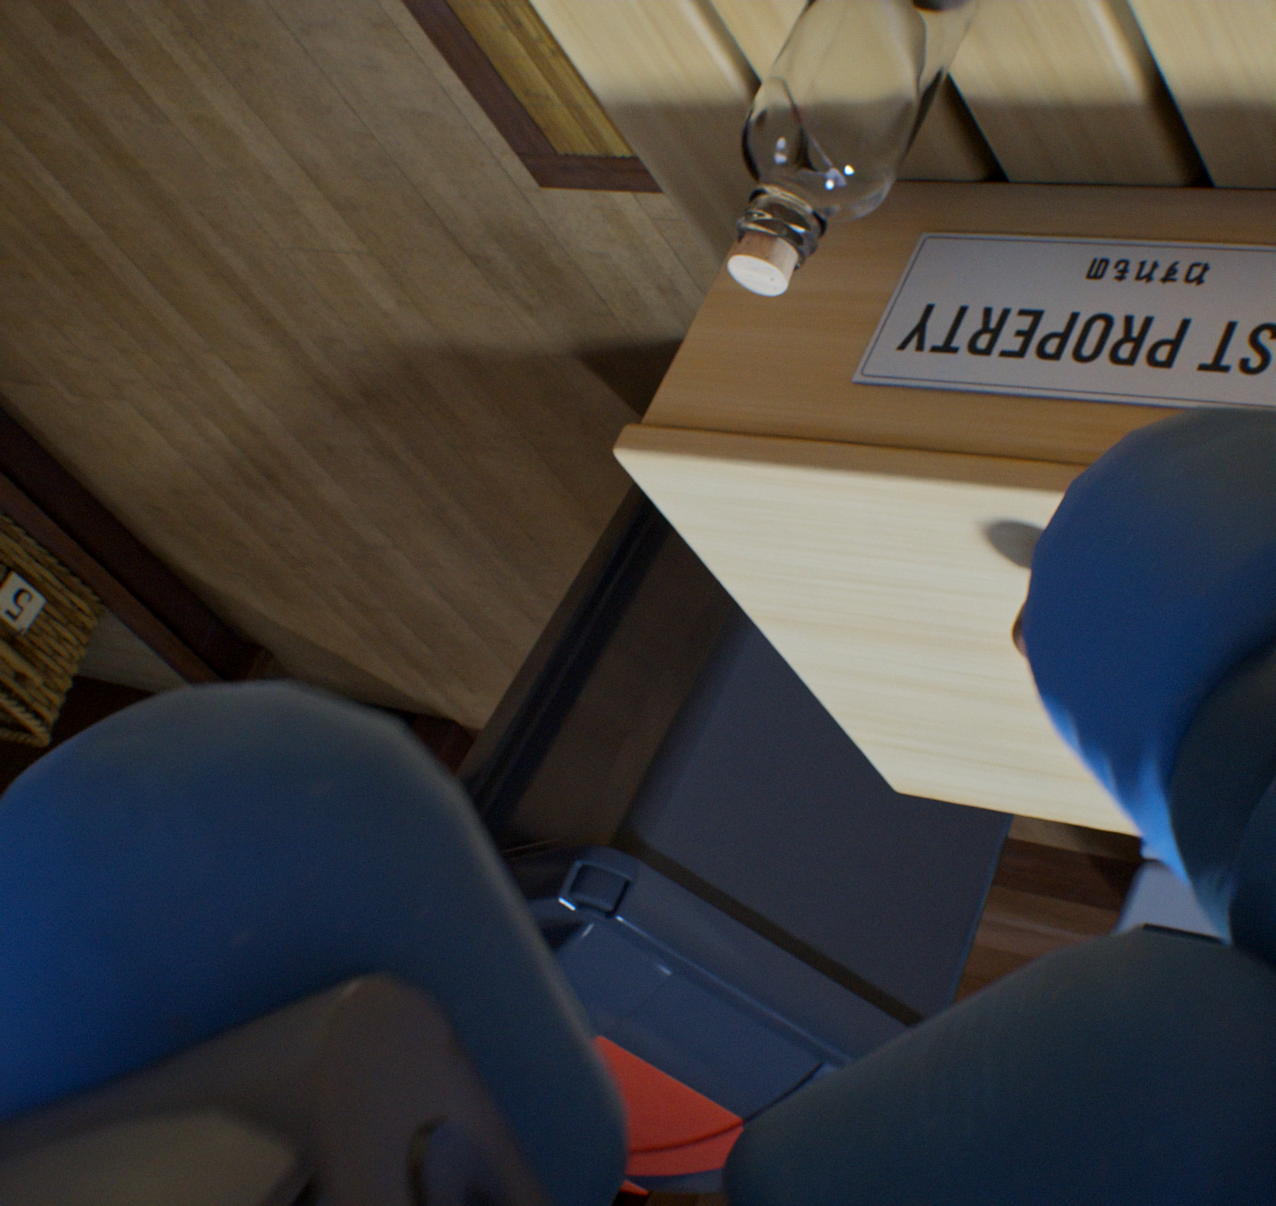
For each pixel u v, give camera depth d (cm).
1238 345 67.6
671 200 84.0
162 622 276.5
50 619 262.5
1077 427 68.9
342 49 171.6
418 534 238.6
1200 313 68.9
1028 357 70.9
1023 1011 11.7
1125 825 83.8
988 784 85.7
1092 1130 11.1
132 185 201.9
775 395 74.9
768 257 64.3
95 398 243.5
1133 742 14.1
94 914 10.4
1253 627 13.7
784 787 160.0
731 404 75.6
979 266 73.7
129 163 198.9
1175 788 13.7
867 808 162.5
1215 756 13.3
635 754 160.8
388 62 170.6
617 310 186.6
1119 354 69.4
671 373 77.5
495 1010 11.0
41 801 10.7
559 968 155.0
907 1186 11.3
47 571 261.7
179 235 206.1
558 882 153.7
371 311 203.4
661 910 152.4
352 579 255.7
